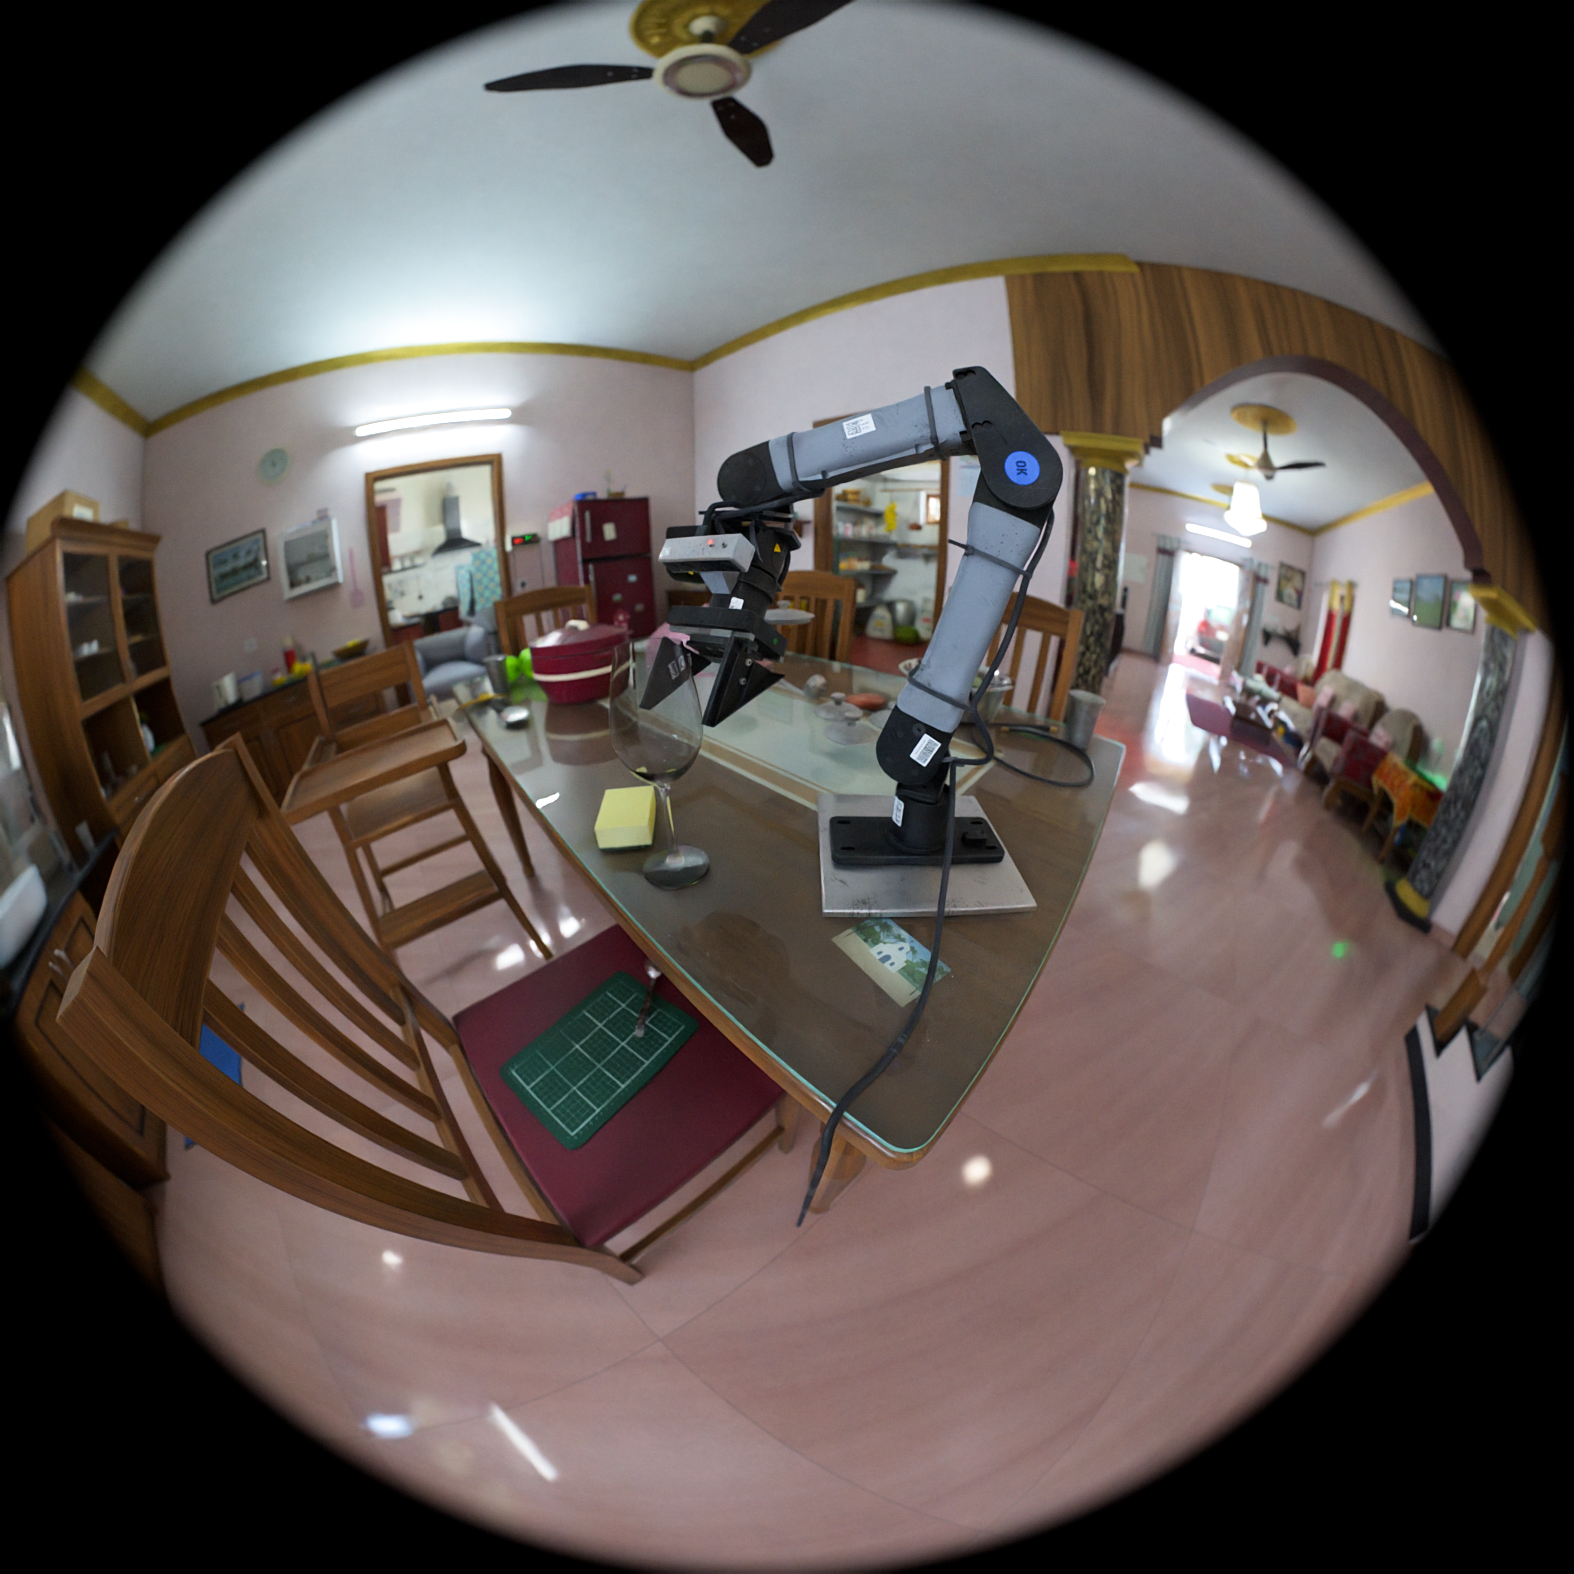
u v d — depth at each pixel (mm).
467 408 2161
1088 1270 380
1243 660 4683
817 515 2986
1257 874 1310
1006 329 1496
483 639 2847
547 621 3357
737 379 2929
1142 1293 271
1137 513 5276
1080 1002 1010
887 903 394
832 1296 462
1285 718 2822
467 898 965
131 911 61
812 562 3196
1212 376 860
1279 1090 511
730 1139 452
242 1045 116
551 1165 391
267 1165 74
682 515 3832
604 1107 475
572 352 2434
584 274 1464
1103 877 1471
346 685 894
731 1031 305
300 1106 576
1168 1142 567
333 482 1723
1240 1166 406
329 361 1189
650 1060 547
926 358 1911
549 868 1618
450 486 4632
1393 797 982
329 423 1481
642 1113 476
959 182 663
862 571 5235
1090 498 1703
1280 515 3121
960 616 334
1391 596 1177
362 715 2196
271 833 303
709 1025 607
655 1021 607
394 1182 158
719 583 392
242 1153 64
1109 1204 498
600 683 945
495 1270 429
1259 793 1954
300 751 1914
